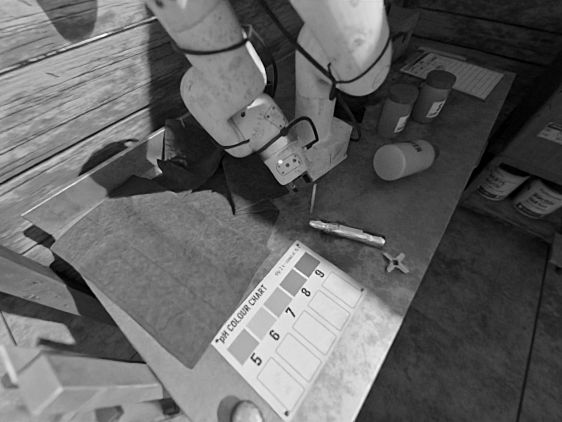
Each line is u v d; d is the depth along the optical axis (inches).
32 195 19.24
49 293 21.98
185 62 23.66
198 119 13.83
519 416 37.78
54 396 7.25
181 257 17.19
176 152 22.73
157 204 18.94
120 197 19.82
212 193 20.74
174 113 25.51
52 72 16.58
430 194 20.29
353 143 24.41
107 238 18.25
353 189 20.85
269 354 13.65
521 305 47.62
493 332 44.99
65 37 16.23
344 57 10.79
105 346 45.44
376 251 17.37
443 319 46.61
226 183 21.45
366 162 22.75
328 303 15.20
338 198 20.32
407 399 39.61
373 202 19.97
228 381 13.09
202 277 16.39
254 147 16.75
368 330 14.37
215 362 13.63
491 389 39.97
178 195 20.06
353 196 20.40
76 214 19.76
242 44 11.35
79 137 19.82
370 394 40.17
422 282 50.98
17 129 16.62
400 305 15.16
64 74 17.13
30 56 15.39
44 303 22.07
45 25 15.22
